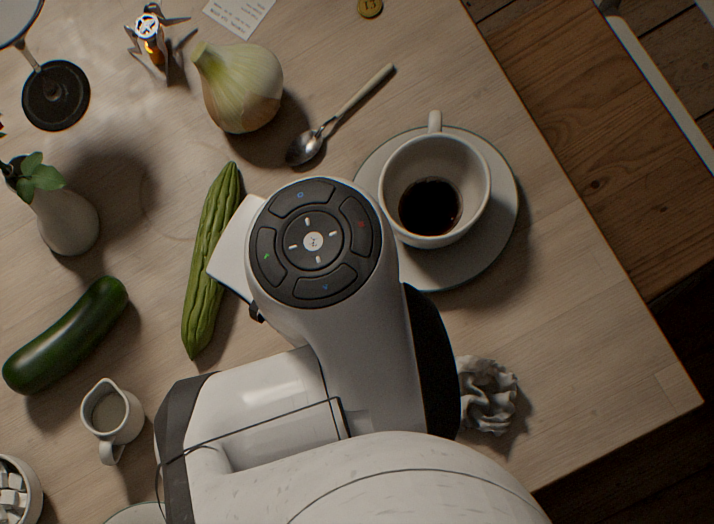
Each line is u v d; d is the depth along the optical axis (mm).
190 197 878
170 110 886
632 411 796
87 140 901
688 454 1483
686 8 1514
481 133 830
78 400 891
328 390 491
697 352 1494
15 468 884
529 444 811
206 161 877
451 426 499
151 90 890
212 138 877
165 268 880
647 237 1078
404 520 243
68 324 851
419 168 809
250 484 349
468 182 799
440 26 841
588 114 1096
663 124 1080
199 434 488
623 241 1083
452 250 820
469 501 252
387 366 475
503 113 827
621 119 1089
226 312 867
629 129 1087
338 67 857
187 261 876
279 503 308
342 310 455
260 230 463
